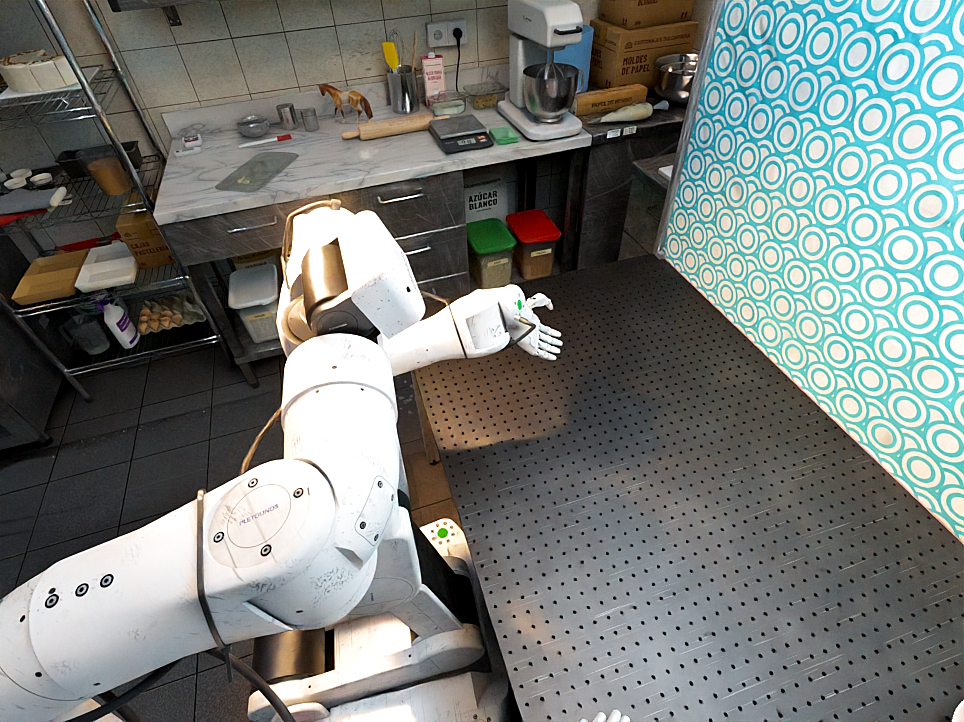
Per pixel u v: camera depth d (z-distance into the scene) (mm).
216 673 1489
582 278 1553
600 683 797
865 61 892
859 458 1065
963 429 881
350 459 381
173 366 2426
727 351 1304
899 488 1012
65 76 1634
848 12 900
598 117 2090
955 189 808
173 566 327
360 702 1096
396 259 489
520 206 2802
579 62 2203
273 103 2146
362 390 433
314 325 463
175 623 321
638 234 1885
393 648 1174
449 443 1136
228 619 333
